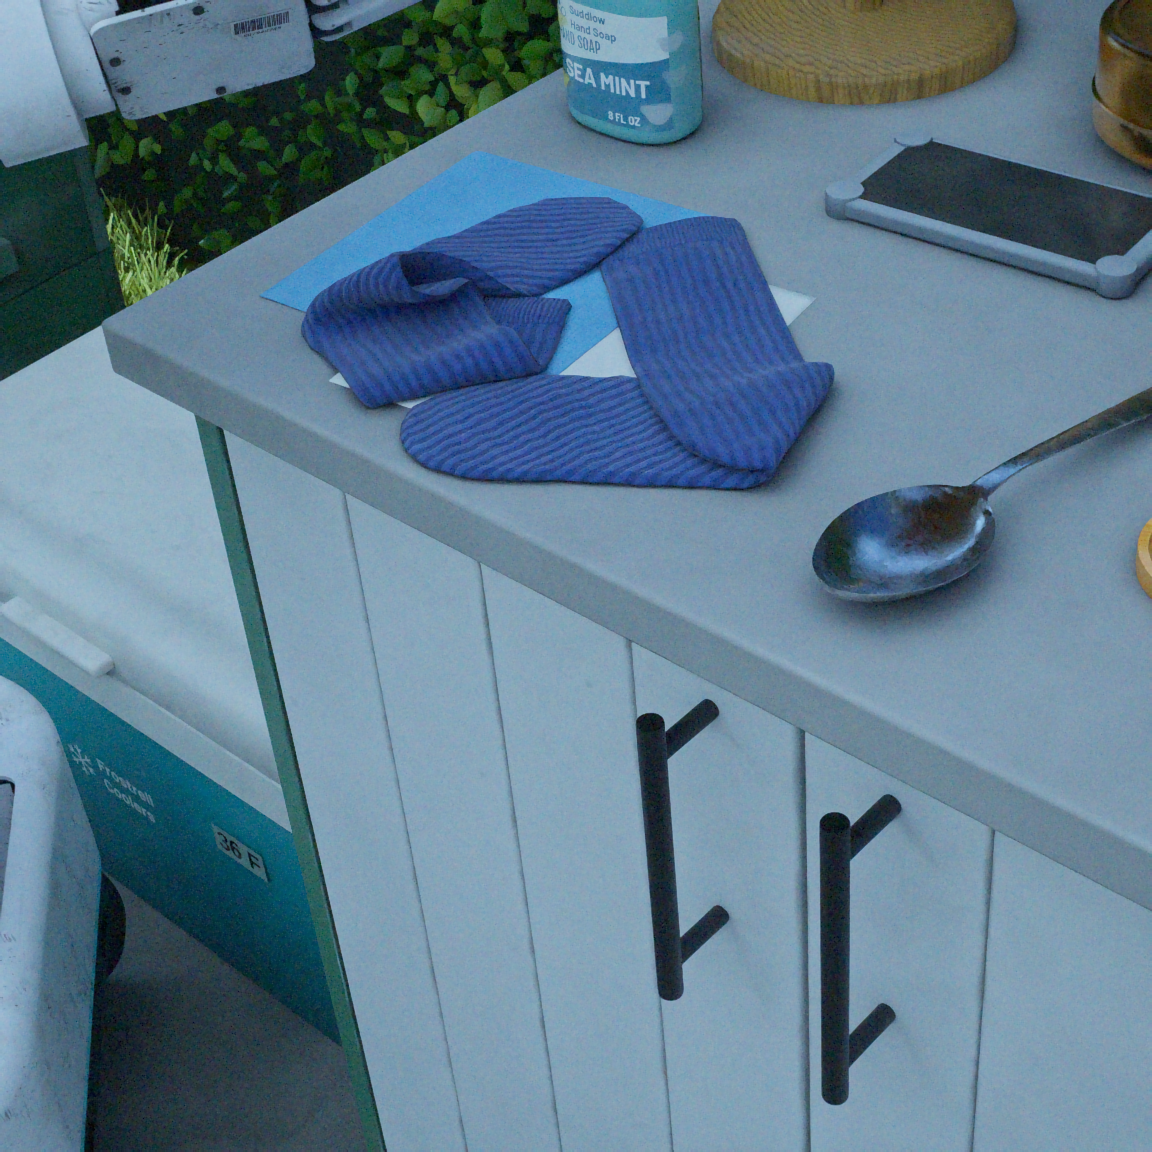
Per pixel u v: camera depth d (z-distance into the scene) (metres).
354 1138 1.692
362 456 0.890
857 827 0.812
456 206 1.050
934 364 0.907
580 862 1.026
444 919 1.166
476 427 0.887
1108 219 0.970
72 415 1.841
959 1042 0.882
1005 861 0.798
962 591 0.786
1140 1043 0.798
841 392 0.896
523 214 1.028
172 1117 1.722
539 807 1.025
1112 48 1.000
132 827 1.822
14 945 1.377
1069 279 0.946
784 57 1.117
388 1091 1.361
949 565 0.791
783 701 0.774
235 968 1.845
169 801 1.721
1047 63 1.128
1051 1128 0.868
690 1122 1.090
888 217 0.993
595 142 1.095
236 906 1.749
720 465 0.853
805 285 0.967
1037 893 0.794
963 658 0.757
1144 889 0.690
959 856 0.816
